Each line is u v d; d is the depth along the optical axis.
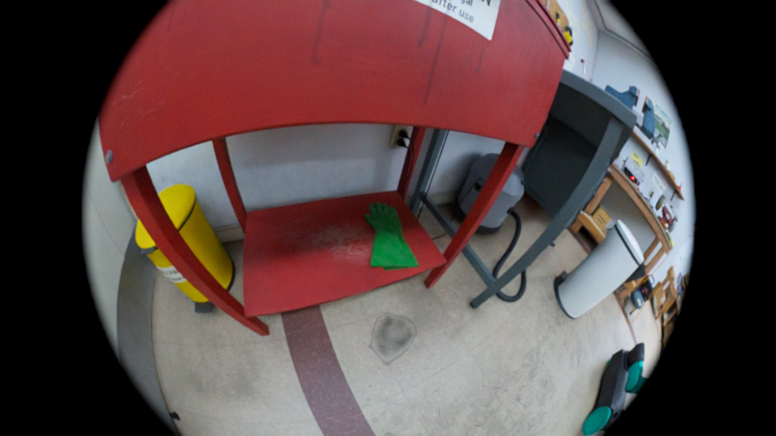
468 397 0.423
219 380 0.280
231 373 0.325
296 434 0.245
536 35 0.132
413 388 0.453
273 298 0.412
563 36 0.125
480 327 0.651
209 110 0.090
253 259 0.474
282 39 0.084
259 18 0.061
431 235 1.003
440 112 0.192
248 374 0.353
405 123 0.187
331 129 0.626
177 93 0.060
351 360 0.501
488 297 0.634
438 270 0.674
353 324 0.600
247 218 0.577
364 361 0.507
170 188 0.334
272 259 0.494
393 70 0.140
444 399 0.422
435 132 0.769
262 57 0.087
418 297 0.727
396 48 0.124
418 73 0.149
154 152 0.070
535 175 1.330
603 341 0.486
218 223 0.629
